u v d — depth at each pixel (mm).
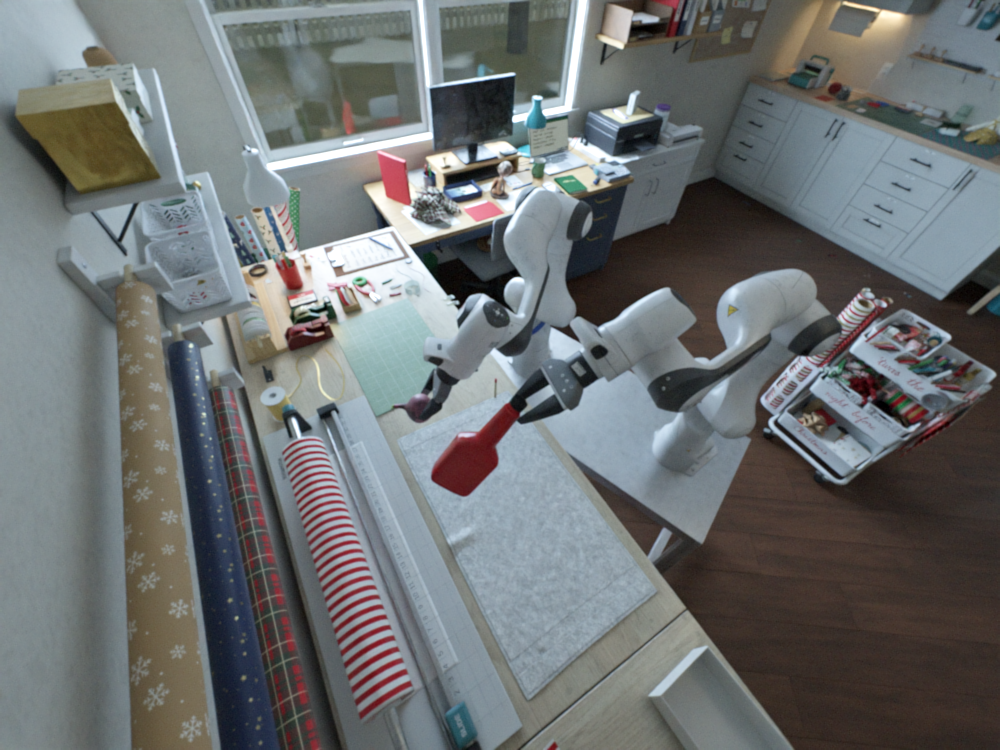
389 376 1364
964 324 2995
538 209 987
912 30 3111
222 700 447
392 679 749
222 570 529
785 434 2343
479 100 2344
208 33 1740
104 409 567
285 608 641
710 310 2991
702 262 3360
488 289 3050
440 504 1099
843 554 1934
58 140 671
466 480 783
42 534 384
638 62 2943
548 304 1316
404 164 2160
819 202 3548
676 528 1268
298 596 1024
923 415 1766
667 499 1317
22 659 318
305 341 1420
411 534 1028
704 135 3844
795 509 2065
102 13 1572
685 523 1271
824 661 1665
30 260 550
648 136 2961
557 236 1141
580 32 2569
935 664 1673
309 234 2555
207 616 498
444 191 2423
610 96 3015
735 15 3089
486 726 804
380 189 2455
